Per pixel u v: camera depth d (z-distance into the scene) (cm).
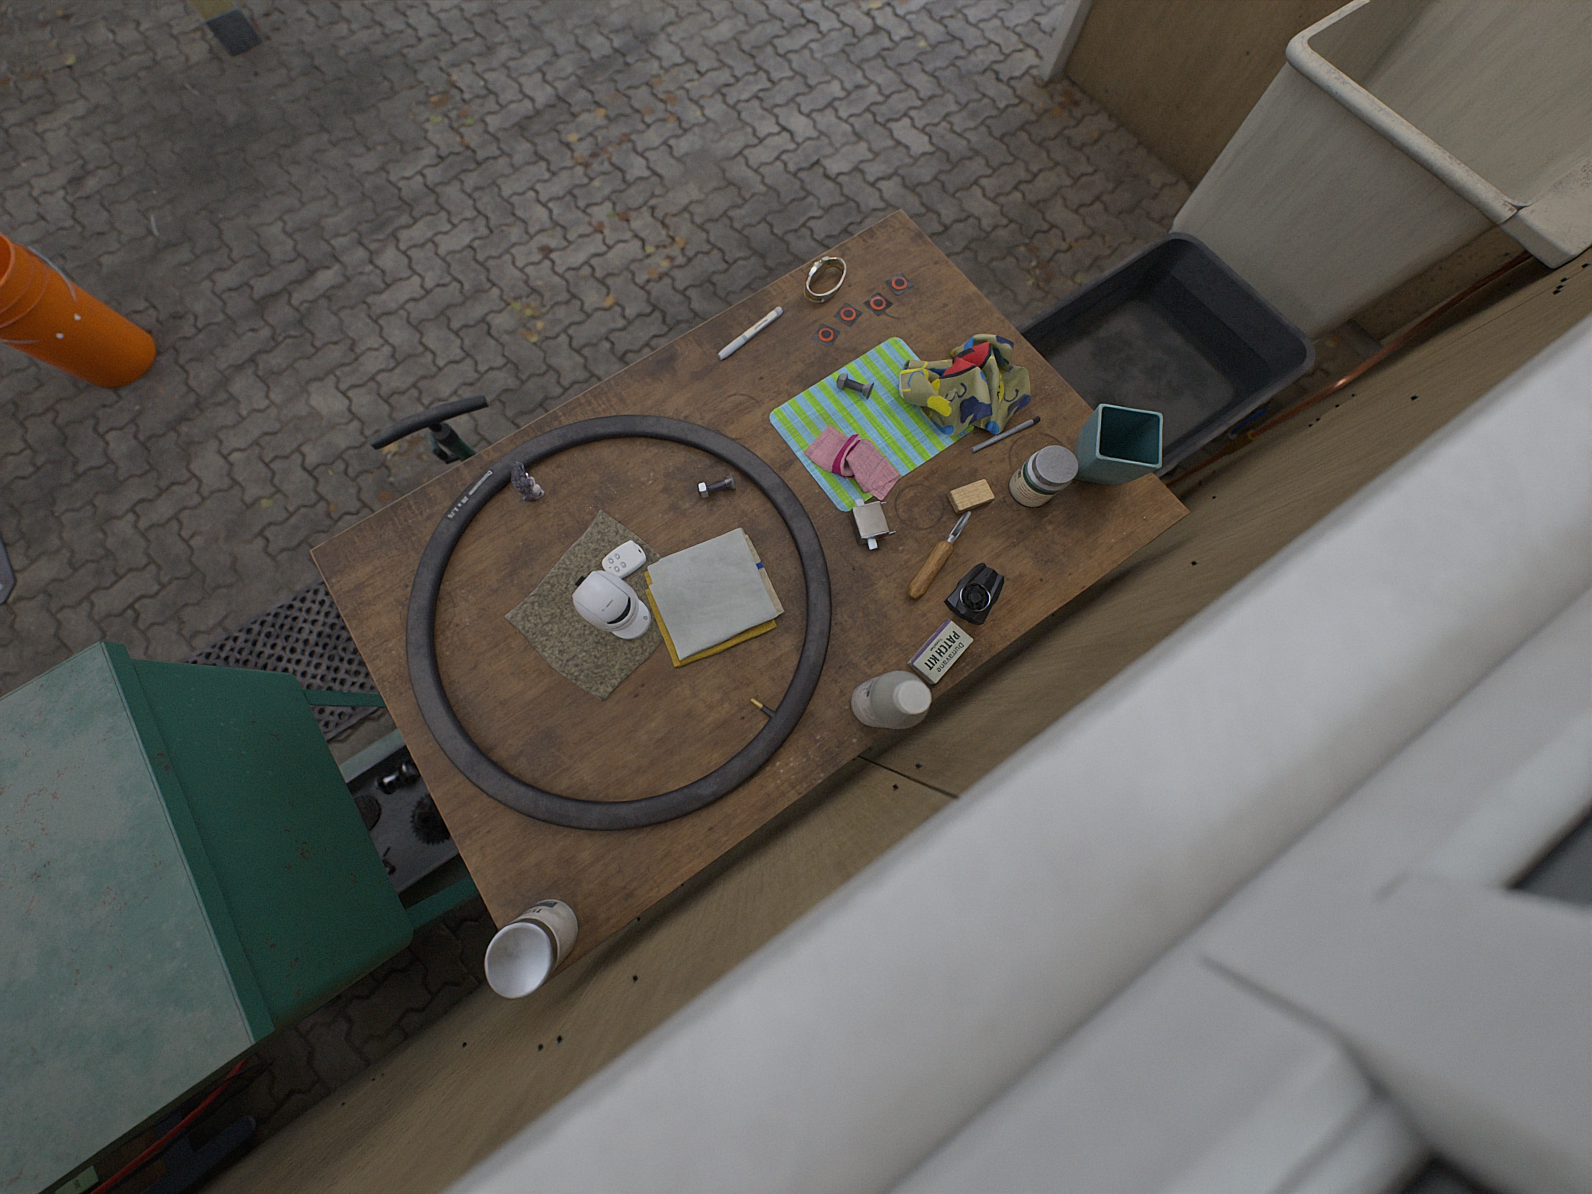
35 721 60.9
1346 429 73.4
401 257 188.6
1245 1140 15.5
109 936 55.4
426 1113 55.1
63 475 169.7
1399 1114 15.6
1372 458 51.9
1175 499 74.7
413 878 120.4
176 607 158.6
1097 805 27.0
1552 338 49.9
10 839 57.9
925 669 67.3
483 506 76.0
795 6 217.1
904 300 83.4
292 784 75.3
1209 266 105.9
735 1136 23.9
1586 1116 11.9
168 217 194.4
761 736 65.8
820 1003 25.1
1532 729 23.6
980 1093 24.2
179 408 175.1
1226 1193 15.2
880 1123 23.9
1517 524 30.3
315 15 219.0
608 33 214.6
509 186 195.7
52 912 56.1
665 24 214.9
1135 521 74.0
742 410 79.1
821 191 193.1
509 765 67.4
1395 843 22.9
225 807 65.0
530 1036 56.6
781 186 193.9
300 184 197.3
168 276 188.0
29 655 155.7
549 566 73.7
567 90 206.8
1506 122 105.8
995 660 84.9
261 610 158.0
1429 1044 14.6
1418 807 23.7
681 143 199.5
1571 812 22.0
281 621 155.8
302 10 219.7
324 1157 67.3
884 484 75.6
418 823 119.2
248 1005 54.3
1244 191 107.5
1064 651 60.6
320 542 163.0
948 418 75.6
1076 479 75.1
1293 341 101.3
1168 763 27.5
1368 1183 15.2
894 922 25.9
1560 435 31.6
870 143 198.4
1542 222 80.4
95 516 166.1
